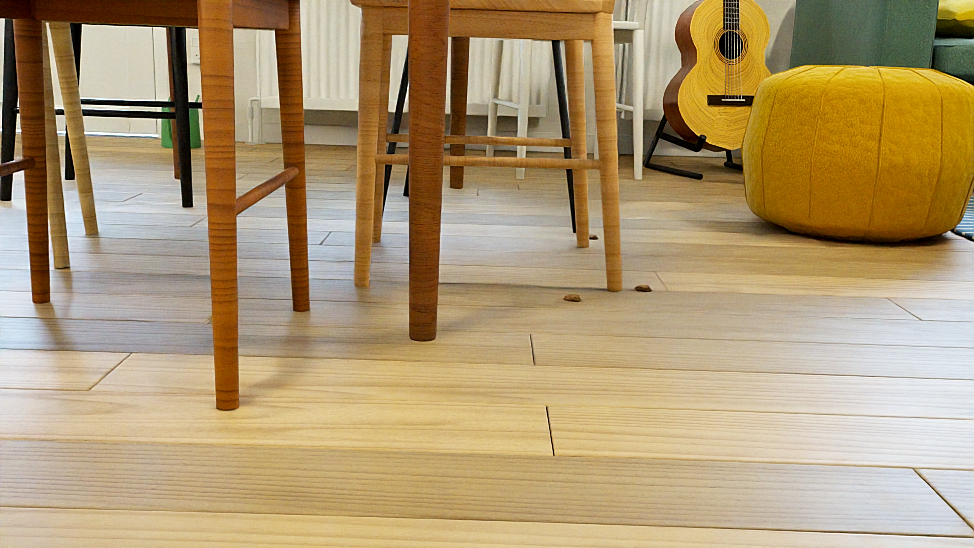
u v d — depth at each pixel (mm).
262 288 1591
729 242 2096
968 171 2085
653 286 1689
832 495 915
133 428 1016
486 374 1214
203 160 3154
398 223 2190
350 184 2747
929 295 1689
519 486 911
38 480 894
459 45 2643
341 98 3601
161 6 1362
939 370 1289
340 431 1024
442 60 1261
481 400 1126
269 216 2223
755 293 1664
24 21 1361
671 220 2340
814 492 920
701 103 3103
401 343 1327
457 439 1013
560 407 1112
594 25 1563
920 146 2021
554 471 945
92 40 3685
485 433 1031
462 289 1626
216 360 1065
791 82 2132
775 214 2183
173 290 1561
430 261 1314
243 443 987
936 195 2061
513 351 1308
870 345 1389
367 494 885
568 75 1910
